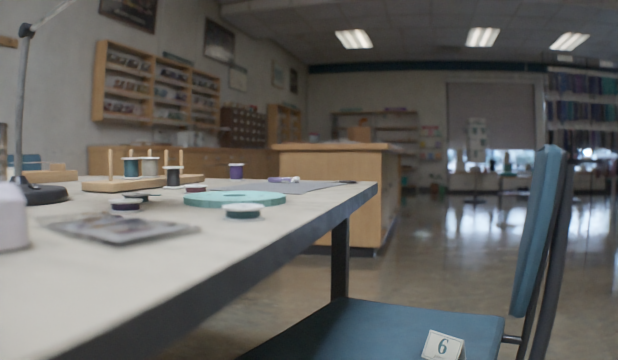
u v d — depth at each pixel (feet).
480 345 2.031
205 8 16.574
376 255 10.406
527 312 1.239
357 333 2.353
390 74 29.996
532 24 16.813
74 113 9.853
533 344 1.242
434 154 29.160
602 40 18.919
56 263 0.699
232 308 6.582
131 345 0.493
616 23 14.284
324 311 2.745
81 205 1.623
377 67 30.255
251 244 0.991
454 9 16.256
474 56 26.882
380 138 30.326
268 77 24.073
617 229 11.312
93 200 1.832
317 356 2.051
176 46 14.679
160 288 0.621
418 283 7.879
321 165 10.324
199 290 0.687
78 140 10.057
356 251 10.259
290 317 6.254
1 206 0.711
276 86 25.296
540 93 26.739
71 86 9.661
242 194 1.963
